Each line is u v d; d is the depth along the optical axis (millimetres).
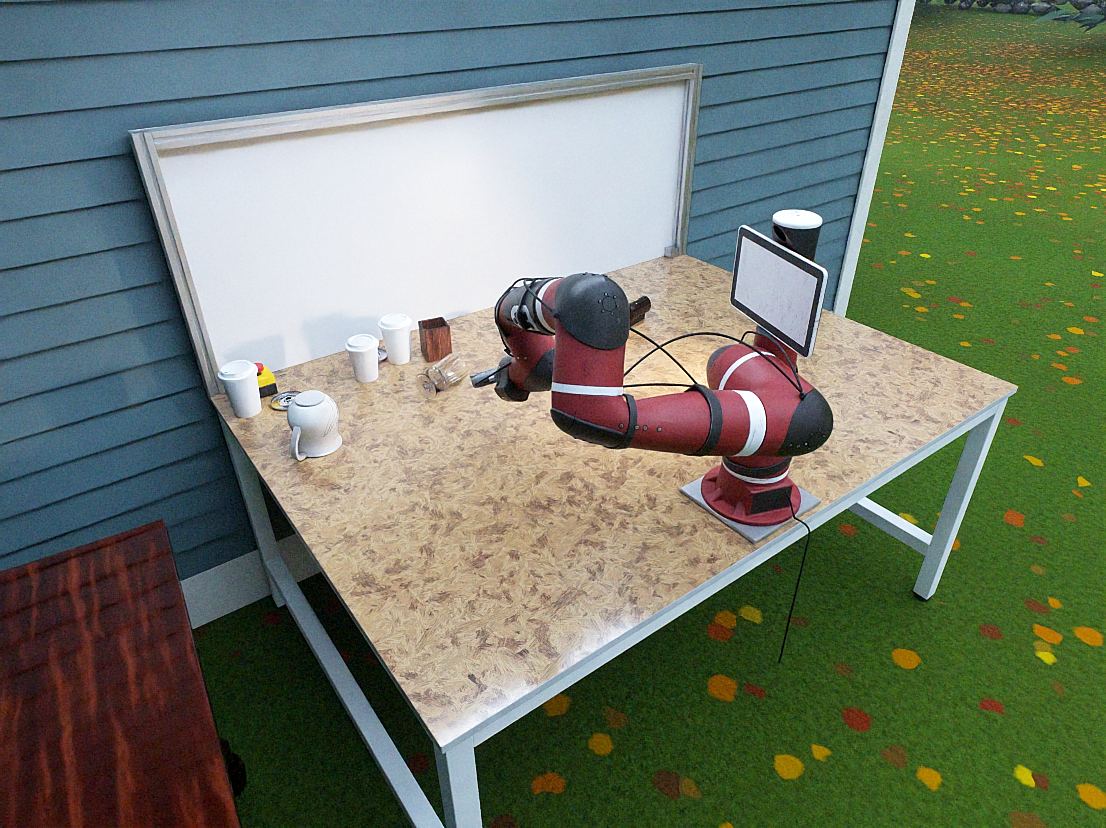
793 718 2048
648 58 2444
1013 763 1932
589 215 2524
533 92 2156
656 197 2677
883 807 1835
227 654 2242
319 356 2142
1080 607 2384
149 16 1595
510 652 1248
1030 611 2371
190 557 2215
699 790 1875
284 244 1942
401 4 1898
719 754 1958
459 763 1168
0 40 1466
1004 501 2838
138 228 1754
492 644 1263
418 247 2183
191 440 2058
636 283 2606
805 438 1189
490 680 1201
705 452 1131
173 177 1720
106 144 1644
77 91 1573
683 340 2229
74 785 1146
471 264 2321
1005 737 1995
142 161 1634
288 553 2418
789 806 1839
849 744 1980
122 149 1664
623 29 2335
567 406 1034
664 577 1394
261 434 1810
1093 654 2226
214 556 2260
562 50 2232
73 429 1863
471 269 2329
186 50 1664
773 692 2119
